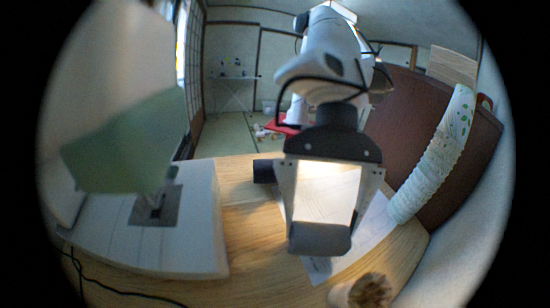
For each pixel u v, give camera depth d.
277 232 0.203
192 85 1.392
